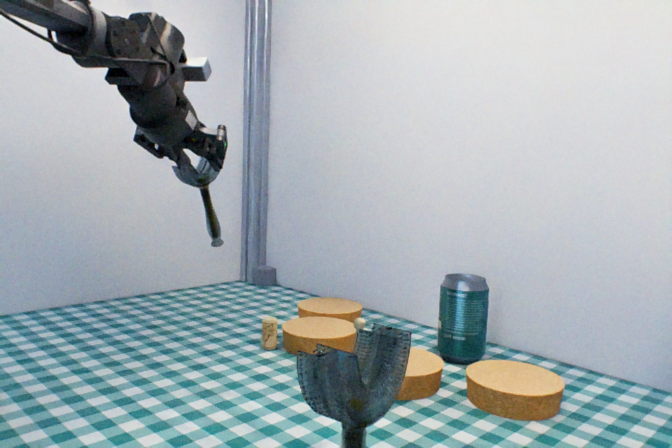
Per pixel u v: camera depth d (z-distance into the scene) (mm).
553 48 783
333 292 1110
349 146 1061
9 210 920
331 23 1079
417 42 942
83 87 983
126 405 611
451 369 754
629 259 727
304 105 1143
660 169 697
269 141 1226
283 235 1208
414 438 560
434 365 680
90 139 1000
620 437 578
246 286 1201
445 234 921
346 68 1057
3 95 898
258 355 781
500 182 849
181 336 852
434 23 917
